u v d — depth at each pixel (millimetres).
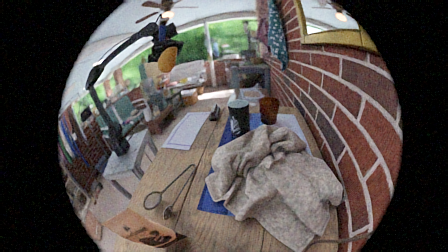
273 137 286
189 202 263
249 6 1622
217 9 1760
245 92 1502
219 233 198
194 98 2718
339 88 208
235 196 264
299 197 187
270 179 225
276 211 218
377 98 74
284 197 199
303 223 178
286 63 694
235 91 1583
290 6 265
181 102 2569
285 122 483
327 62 230
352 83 146
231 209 239
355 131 162
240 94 1464
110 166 462
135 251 117
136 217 88
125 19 590
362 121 134
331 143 278
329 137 291
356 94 142
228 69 3392
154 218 217
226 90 3267
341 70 177
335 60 185
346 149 199
